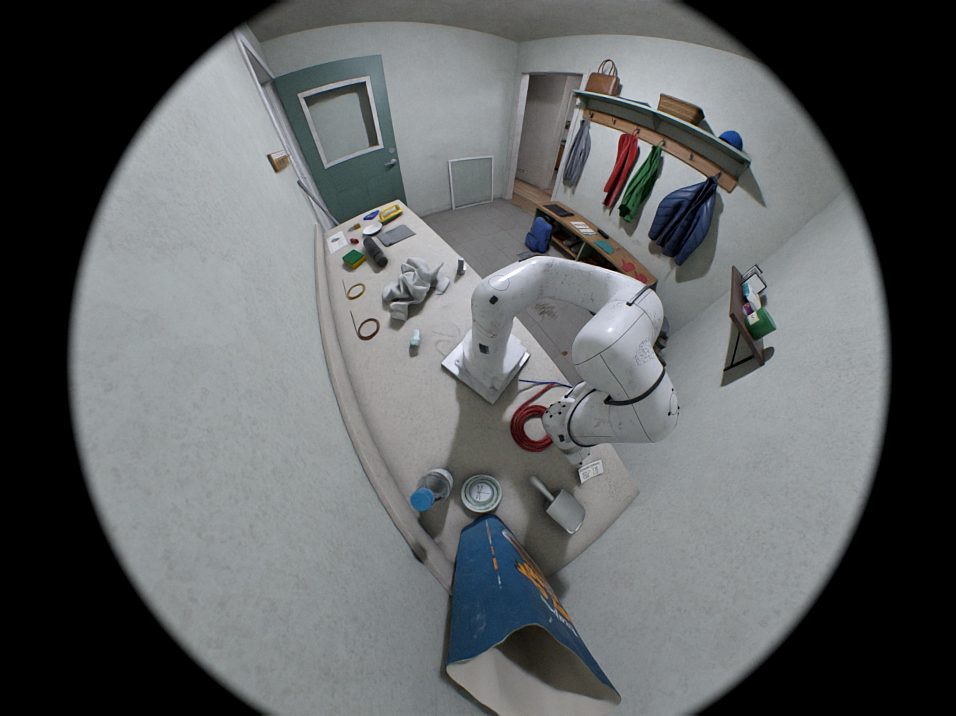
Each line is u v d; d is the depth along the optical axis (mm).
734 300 351
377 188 1563
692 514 208
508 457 467
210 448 75
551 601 152
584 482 438
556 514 395
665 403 141
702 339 832
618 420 188
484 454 468
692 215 781
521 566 194
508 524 397
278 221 348
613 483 432
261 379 189
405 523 326
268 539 82
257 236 237
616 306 181
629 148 859
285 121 485
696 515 197
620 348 152
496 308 297
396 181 1618
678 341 1262
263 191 259
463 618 105
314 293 539
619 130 819
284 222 391
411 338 554
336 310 625
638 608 123
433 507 409
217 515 52
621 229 1540
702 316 1096
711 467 254
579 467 455
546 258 310
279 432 185
